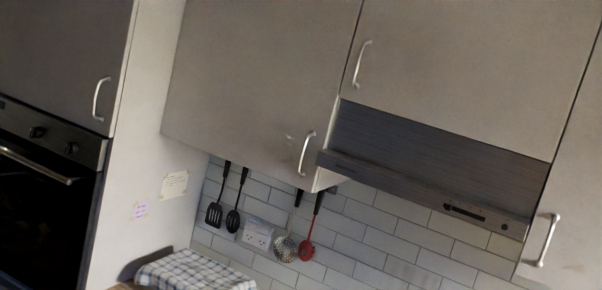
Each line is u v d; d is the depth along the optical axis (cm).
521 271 145.6
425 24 151.5
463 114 149.0
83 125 177.4
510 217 142.6
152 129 190.1
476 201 150.3
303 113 169.3
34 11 182.9
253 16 174.2
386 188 154.8
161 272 193.4
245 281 202.6
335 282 206.7
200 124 185.9
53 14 179.3
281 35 170.5
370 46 158.6
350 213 202.0
